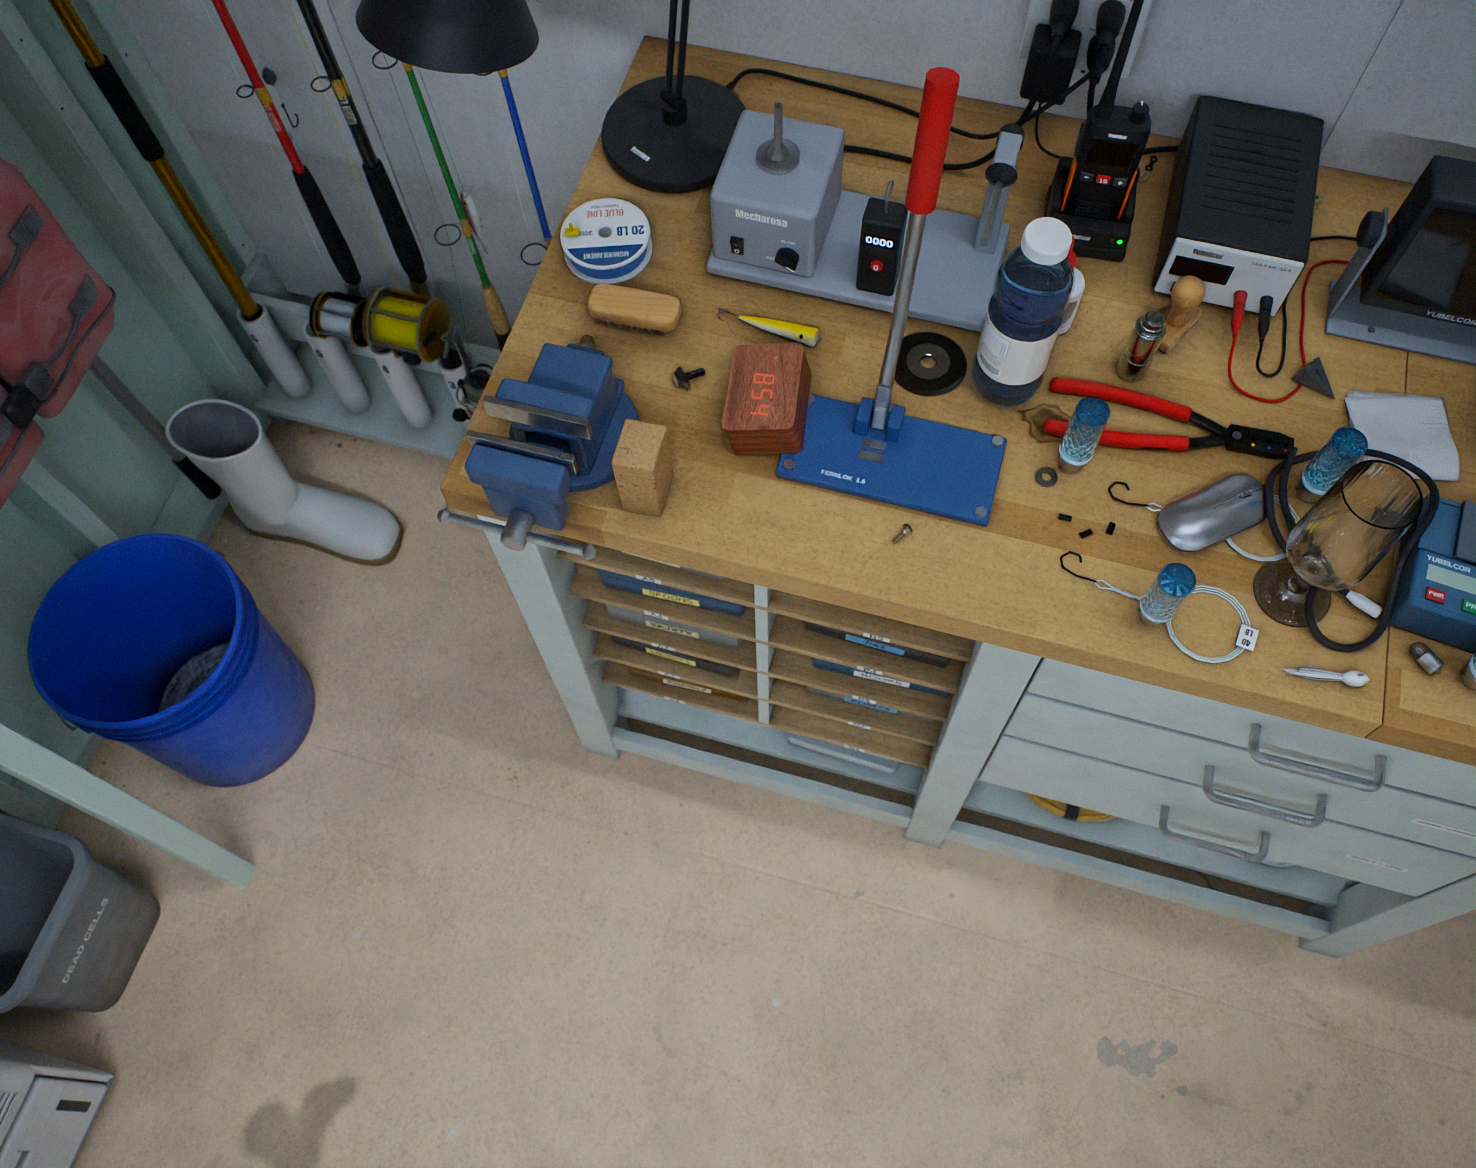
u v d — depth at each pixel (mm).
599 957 1864
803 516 1164
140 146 1687
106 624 1858
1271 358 1233
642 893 1905
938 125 936
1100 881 1838
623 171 1338
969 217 1292
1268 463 1180
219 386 2211
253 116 1790
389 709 2042
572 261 1291
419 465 2246
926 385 1220
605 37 1470
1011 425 1204
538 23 1480
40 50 1555
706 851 1931
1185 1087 1772
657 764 1994
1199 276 1221
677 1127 1761
